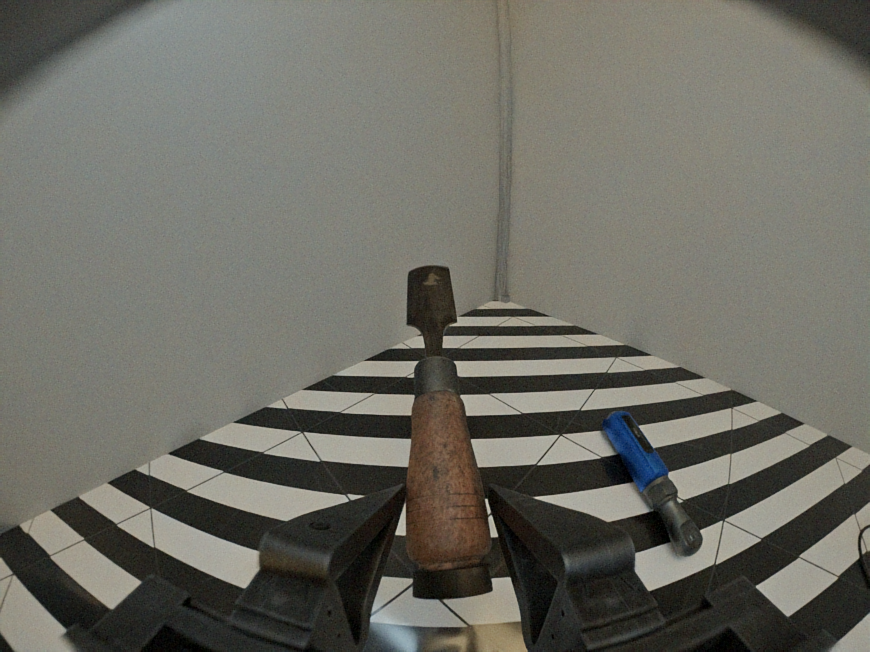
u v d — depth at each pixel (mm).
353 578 76
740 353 384
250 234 333
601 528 60
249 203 317
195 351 323
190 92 199
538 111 518
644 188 436
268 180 323
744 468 261
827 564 101
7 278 106
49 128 97
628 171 445
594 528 61
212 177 269
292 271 396
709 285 404
